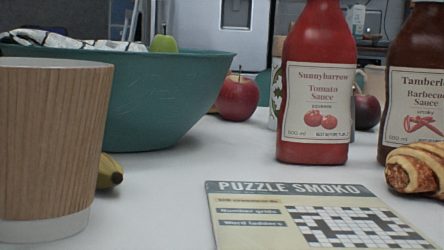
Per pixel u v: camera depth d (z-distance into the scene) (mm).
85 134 331
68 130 320
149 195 443
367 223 386
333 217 395
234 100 834
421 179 458
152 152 606
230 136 731
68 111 318
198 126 800
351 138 724
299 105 569
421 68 555
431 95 559
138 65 520
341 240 349
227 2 2931
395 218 400
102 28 5531
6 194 319
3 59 380
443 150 478
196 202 431
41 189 322
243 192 448
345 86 572
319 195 451
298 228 368
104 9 5501
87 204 353
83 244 334
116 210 401
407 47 558
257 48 2888
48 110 309
